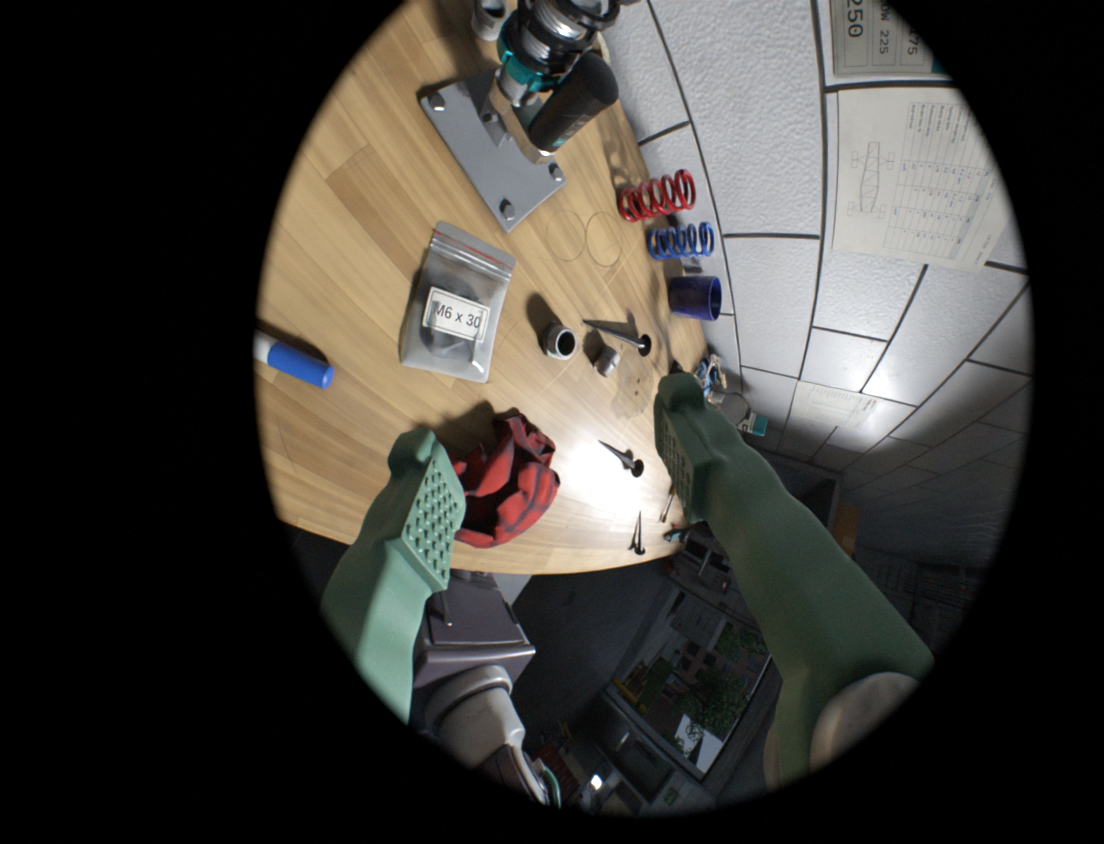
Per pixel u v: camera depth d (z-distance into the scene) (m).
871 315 0.290
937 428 0.295
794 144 0.198
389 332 0.108
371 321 0.094
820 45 0.095
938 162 0.085
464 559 0.166
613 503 0.397
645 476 0.482
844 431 0.580
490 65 0.105
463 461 0.157
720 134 0.243
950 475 0.327
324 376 0.060
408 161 0.088
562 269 0.246
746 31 0.120
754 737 1.155
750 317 0.502
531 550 0.248
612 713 2.112
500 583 0.340
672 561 3.759
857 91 0.104
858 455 0.622
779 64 0.133
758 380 0.671
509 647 0.172
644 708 2.220
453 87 0.088
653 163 0.333
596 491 0.352
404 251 0.107
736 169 0.274
